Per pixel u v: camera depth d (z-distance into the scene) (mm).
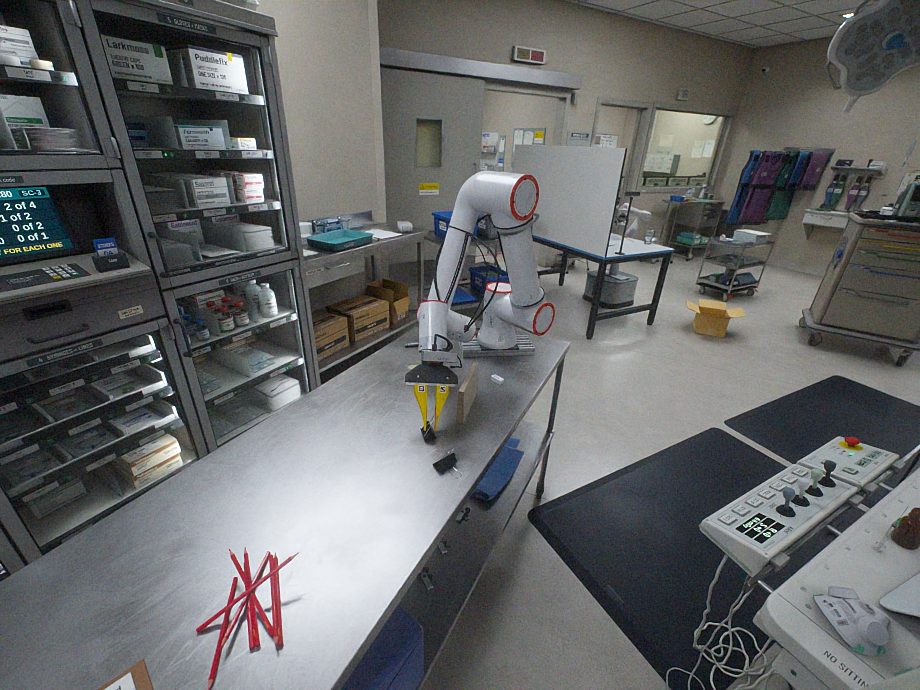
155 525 824
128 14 1299
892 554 917
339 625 667
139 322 1572
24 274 1274
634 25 5078
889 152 5232
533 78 4588
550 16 4526
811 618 784
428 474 977
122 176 1389
